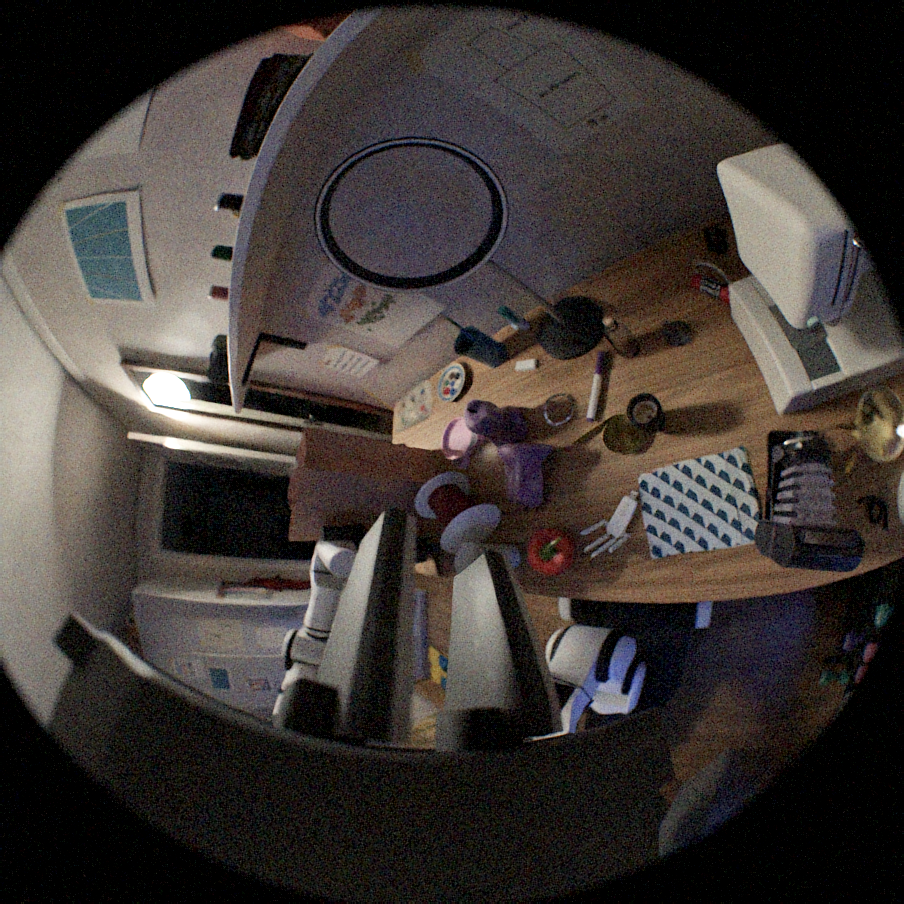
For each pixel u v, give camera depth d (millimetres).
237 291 258
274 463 1525
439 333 661
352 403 1024
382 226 344
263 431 1322
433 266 444
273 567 1814
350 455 607
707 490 241
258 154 88
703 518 240
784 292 58
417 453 748
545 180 234
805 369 90
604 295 386
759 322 129
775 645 244
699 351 254
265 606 1274
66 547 409
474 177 247
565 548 355
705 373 249
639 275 321
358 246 383
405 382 914
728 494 215
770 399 166
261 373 779
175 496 2235
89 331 306
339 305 536
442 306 555
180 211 181
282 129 70
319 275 440
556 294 486
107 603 651
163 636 808
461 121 145
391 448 701
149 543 1248
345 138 162
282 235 317
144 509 1282
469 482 633
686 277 248
